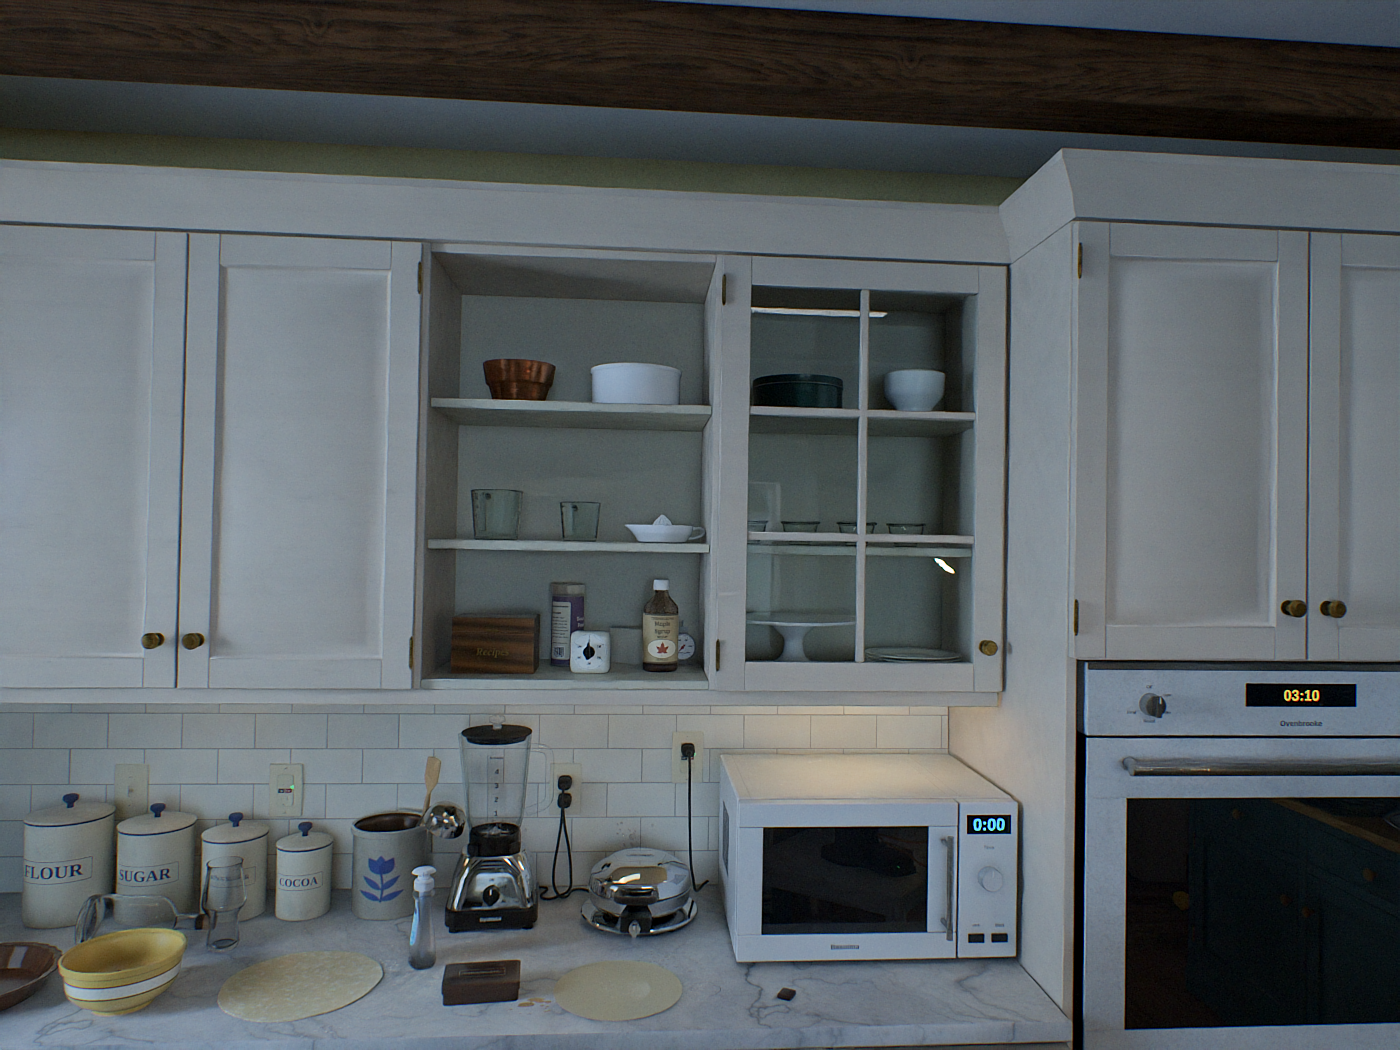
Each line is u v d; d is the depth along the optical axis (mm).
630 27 1529
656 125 2002
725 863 1952
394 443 1777
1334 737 1691
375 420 1780
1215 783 1625
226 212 1750
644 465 2156
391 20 1498
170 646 1739
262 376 1760
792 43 1550
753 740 2165
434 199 1761
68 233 1736
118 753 2054
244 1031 1485
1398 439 1648
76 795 1925
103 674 1729
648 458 2157
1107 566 1610
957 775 1963
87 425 1734
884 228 1838
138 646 1742
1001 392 1873
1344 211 1636
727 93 1586
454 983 1584
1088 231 1608
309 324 1769
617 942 1835
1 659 1715
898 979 1700
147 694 1754
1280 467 1629
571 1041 1496
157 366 1745
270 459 1759
